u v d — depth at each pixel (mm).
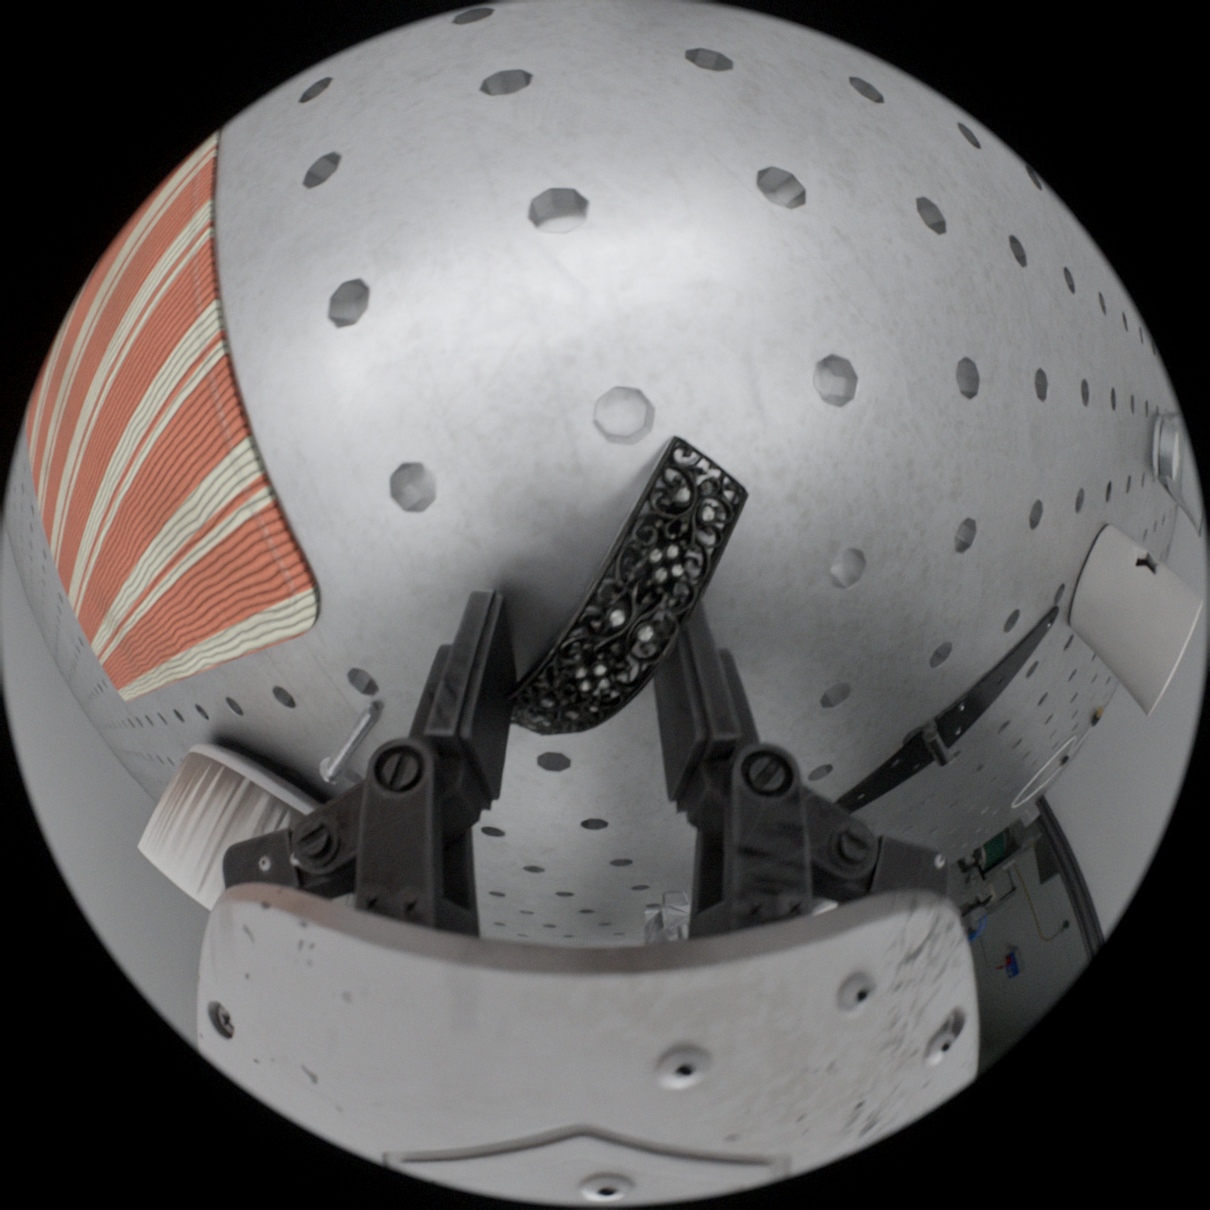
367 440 78
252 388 66
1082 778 223
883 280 56
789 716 124
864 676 117
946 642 116
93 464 57
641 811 153
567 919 254
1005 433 70
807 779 147
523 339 69
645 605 81
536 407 76
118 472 64
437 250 56
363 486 83
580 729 99
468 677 68
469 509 88
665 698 90
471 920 52
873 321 62
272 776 139
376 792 51
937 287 53
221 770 120
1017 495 80
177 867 67
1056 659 125
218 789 112
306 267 52
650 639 80
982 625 108
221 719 136
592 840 167
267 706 126
